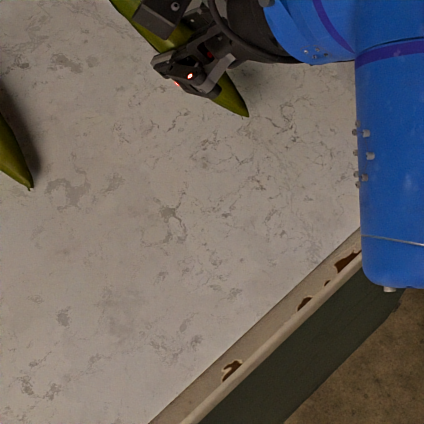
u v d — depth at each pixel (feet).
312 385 4.620
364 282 3.295
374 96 1.636
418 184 1.569
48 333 2.275
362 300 3.642
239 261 2.384
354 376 5.342
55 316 2.297
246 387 2.936
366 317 4.240
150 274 2.359
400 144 1.589
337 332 3.778
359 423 5.211
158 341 2.273
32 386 2.210
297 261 2.389
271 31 1.976
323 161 2.536
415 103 1.572
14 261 2.365
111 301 2.320
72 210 2.440
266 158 2.535
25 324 2.284
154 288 2.341
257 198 2.474
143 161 2.519
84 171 2.498
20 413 2.178
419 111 1.568
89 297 2.324
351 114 2.614
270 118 2.599
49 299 2.318
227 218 2.443
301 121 2.597
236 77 2.664
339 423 5.207
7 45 2.694
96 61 2.676
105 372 2.231
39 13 2.755
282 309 2.332
